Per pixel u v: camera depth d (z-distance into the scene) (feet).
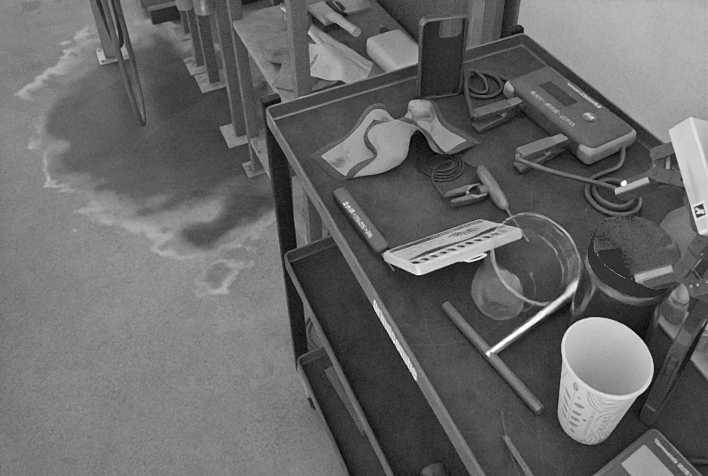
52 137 7.451
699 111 3.783
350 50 5.416
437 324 2.470
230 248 6.231
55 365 5.278
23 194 6.751
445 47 3.419
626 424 2.181
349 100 3.544
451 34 4.952
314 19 5.913
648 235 2.188
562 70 3.722
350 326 3.722
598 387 2.223
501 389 2.272
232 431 4.882
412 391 3.425
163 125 7.639
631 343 2.059
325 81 5.125
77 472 4.645
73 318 5.618
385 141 3.059
